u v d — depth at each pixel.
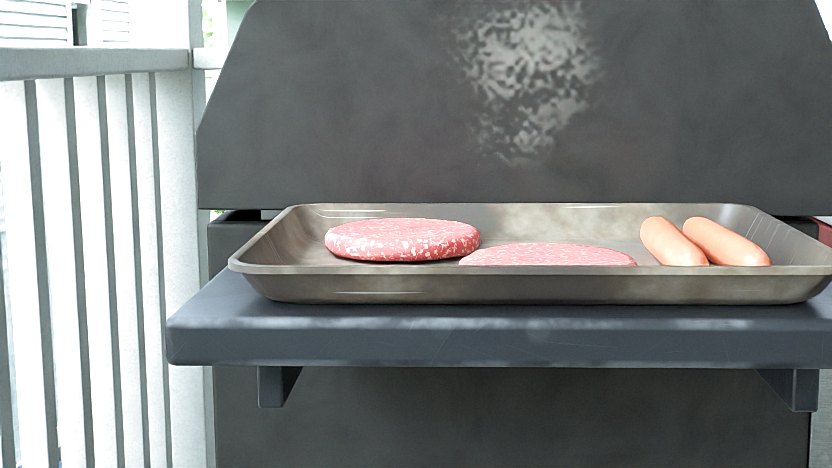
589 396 0.847
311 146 0.810
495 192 0.810
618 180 0.805
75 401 1.463
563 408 0.849
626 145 0.801
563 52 0.792
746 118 0.795
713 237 0.675
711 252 0.670
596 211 0.800
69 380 1.459
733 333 0.560
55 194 1.419
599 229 0.796
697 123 0.796
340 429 0.859
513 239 0.791
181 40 1.899
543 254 0.648
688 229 0.730
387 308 0.588
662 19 0.786
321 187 0.815
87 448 1.480
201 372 1.994
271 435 0.862
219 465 0.868
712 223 0.705
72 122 1.423
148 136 1.784
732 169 0.801
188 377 1.997
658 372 0.842
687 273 0.567
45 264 1.331
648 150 0.801
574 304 0.594
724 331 0.560
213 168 0.816
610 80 0.794
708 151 0.799
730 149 0.799
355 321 0.568
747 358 0.562
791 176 0.800
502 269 0.571
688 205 0.799
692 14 0.784
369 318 0.570
